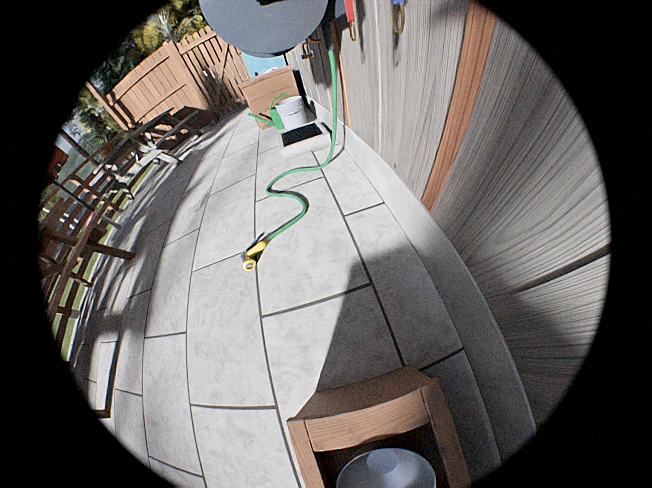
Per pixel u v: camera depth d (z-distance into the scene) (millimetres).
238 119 2168
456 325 378
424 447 178
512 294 190
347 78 489
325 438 190
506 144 141
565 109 54
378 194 700
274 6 193
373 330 443
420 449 178
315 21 243
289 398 379
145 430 303
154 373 453
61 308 643
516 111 106
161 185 1581
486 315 257
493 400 219
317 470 155
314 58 682
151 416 344
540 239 132
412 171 406
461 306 345
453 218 314
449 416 166
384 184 606
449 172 277
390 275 516
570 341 84
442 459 127
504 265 205
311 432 199
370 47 276
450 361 343
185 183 1307
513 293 191
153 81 1526
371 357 405
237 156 1259
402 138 383
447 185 298
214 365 458
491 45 83
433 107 235
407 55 210
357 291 513
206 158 1502
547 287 124
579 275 79
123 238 1210
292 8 206
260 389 402
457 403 276
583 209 70
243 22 207
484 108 146
